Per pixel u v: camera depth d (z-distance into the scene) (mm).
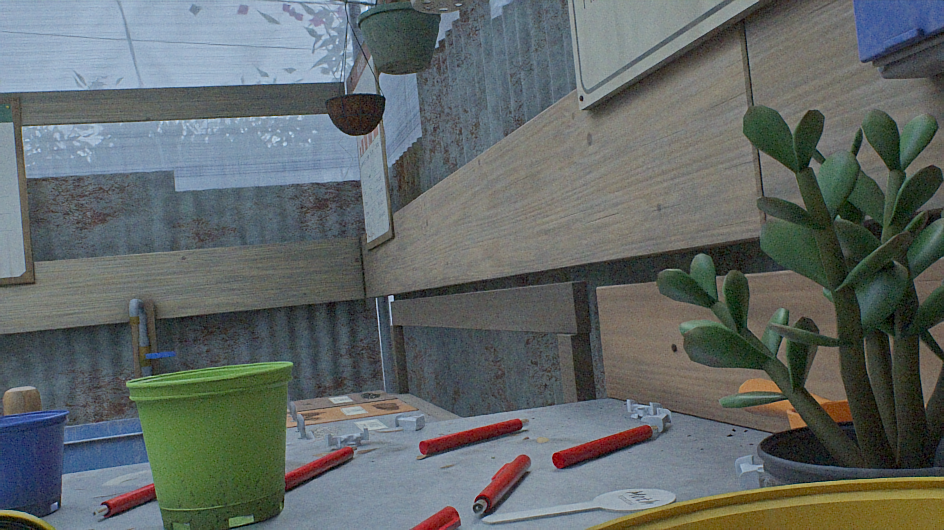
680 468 647
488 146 1934
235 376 591
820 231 268
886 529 144
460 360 2360
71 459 2467
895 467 291
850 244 285
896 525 144
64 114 3021
